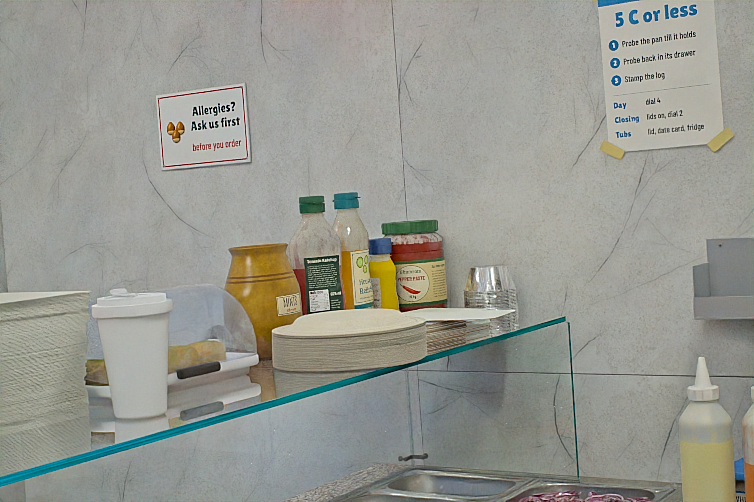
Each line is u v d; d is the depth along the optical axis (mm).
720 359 2138
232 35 2670
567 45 2249
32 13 3002
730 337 2126
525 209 2320
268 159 2642
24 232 3076
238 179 2690
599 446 2274
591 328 2265
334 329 1766
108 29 2868
